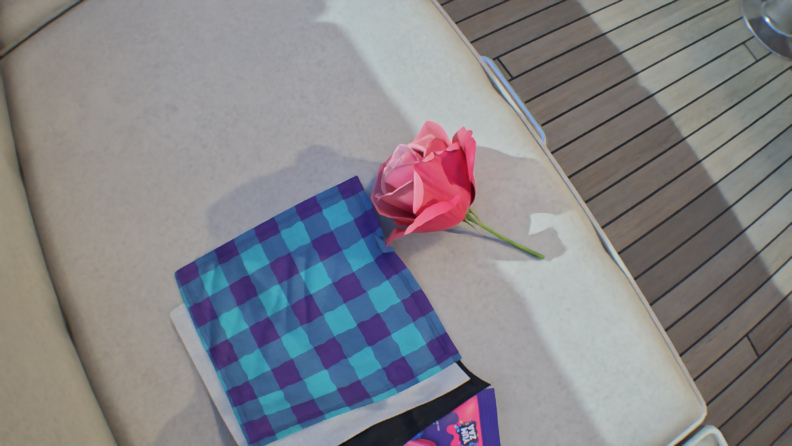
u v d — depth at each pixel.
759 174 0.997
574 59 1.057
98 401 0.441
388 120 0.509
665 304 0.929
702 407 0.458
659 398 0.438
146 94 0.516
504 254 0.472
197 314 0.458
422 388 0.437
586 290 0.466
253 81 0.519
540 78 1.044
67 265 0.467
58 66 0.526
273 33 0.533
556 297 0.466
